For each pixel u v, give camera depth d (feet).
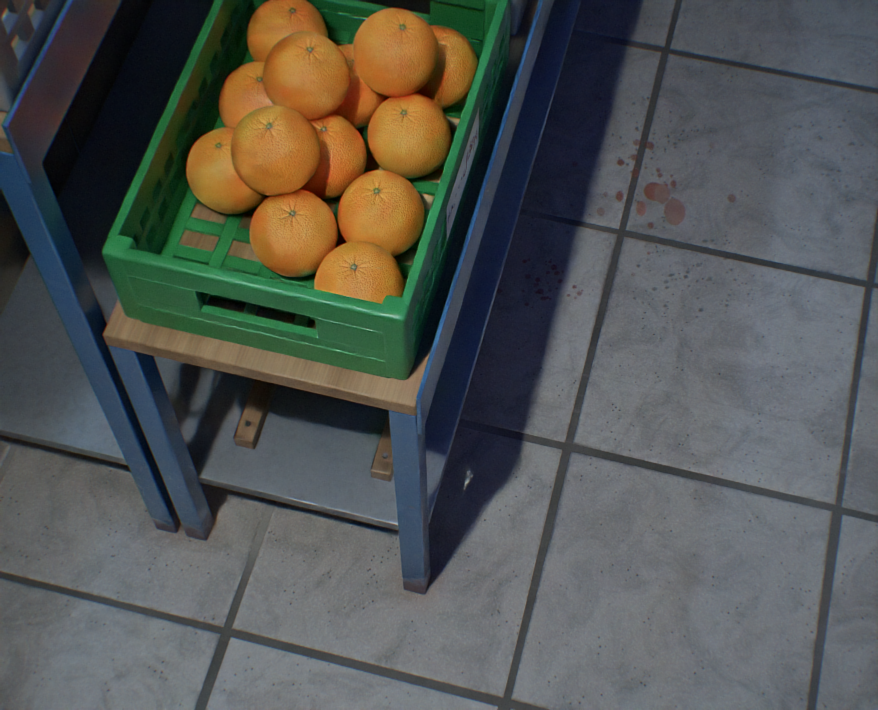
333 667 5.043
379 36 4.004
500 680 5.011
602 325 5.722
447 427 5.070
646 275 5.830
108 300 5.333
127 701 4.983
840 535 5.280
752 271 5.837
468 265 4.215
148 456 4.759
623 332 5.699
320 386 3.947
